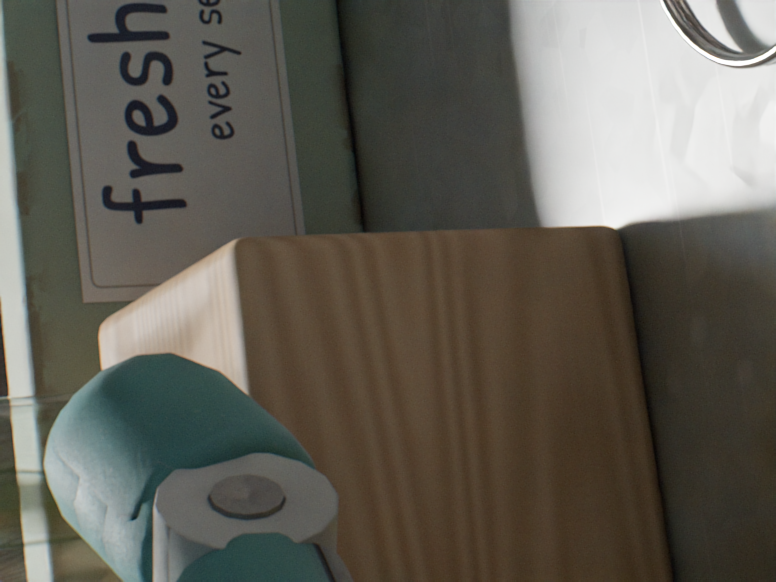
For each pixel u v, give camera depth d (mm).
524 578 308
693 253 319
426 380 309
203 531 189
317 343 302
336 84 413
